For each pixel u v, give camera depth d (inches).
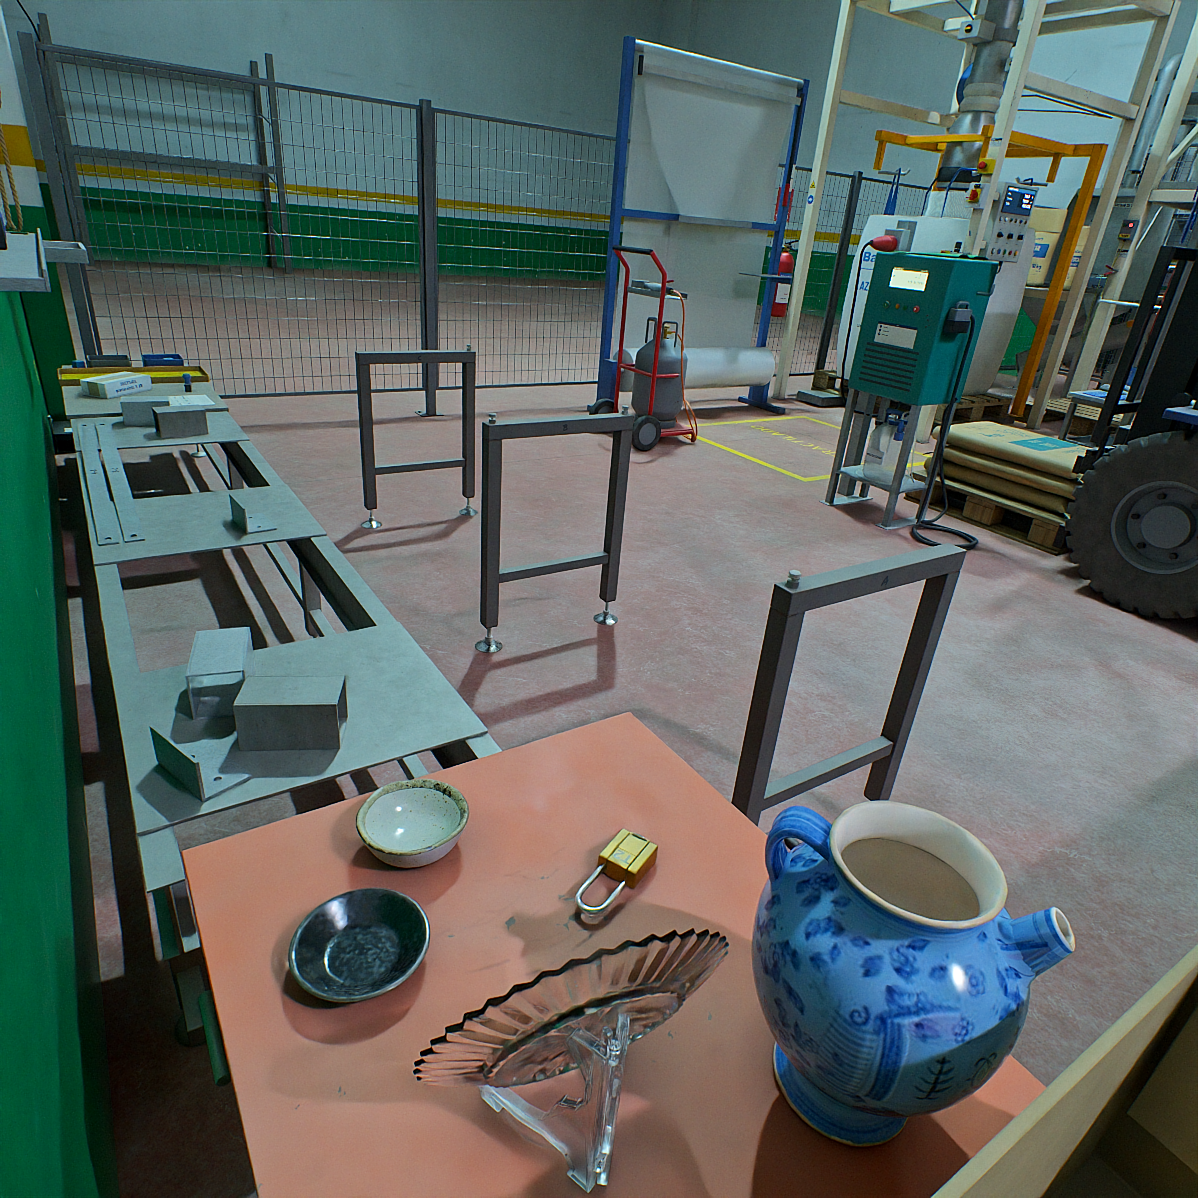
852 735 78.35
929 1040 16.23
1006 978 16.96
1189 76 221.20
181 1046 44.56
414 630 90.47
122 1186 38.13
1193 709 88.61
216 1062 22.51
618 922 25.85
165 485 127.23
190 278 415.33
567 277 638.60
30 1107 24.80
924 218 199.72
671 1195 18.68
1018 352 327.54
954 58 415.49
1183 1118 17.15
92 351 142.87
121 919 51.89
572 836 29.29
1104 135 287.17
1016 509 135.73
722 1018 23.00
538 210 602.19
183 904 39.99
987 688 89.12
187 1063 43.73
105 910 52.43
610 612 98.76
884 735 62.33
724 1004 23.42
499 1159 19.08
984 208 176.33
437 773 31.93
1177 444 103.14
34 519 70.41
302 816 29.09
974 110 204.41
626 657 88.81
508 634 91.43
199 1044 44.67
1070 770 75.97
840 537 131.03
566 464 156.93
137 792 40.28
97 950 49.21
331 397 193.14
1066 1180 19.38
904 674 59.62
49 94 126.14
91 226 458.94
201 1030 40.02
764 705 49.69
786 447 184.73
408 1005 22.56
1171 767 77.83
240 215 497.21
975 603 110.68
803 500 148.05
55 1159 26.58
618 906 26.46
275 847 27.60
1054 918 16.94
